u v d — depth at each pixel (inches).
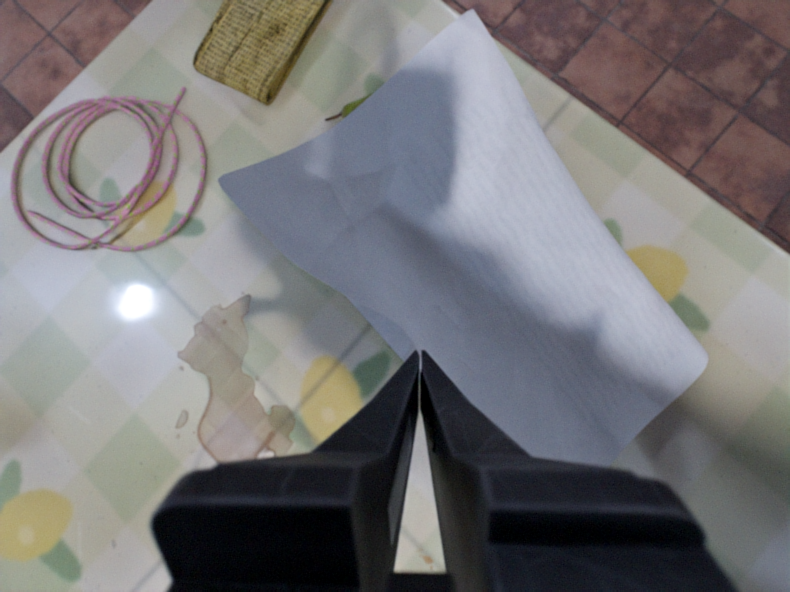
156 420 7.96
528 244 5.96
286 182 5.14
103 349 8.27
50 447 8.05
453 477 2.61
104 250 8.60
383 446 2.72
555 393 6.20
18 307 8.56
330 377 7.82
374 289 5.14
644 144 38.78
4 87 45.72
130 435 7.96
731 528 6.90
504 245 5.99
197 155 8.76
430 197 5.87
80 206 8.68
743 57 39.32
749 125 38.26
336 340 7.92
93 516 7.78
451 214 5.91
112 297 8.42
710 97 38.98
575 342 6.26
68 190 8.76
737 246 7.59
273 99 8.75
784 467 6.98
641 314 6.33
